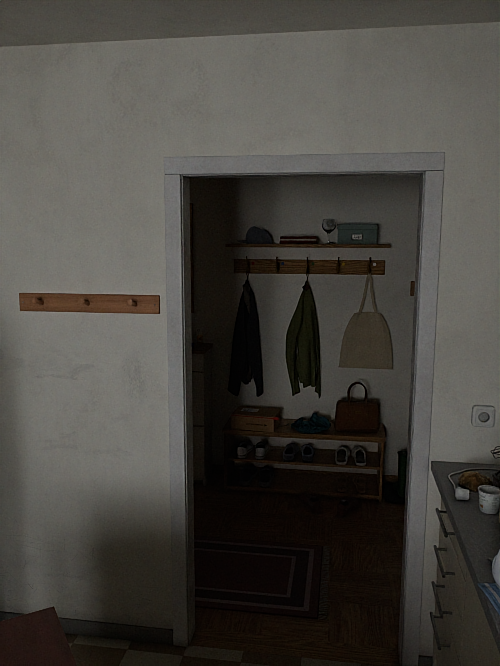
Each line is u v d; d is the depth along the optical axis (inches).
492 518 73.31
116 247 94.76
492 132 83.72
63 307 97.01
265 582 122.39
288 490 163.08
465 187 85.39
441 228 86.76
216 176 92.22
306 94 86.75
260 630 107.79
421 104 84.58
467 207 85.77
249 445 169.06
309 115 87.14
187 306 96.41
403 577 97.21
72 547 104.47
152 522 101.32
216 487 169.11
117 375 98.13
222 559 131.07
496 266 86.41
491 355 88.46
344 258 163.69
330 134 87.10
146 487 100.47
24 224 96.54
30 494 104.11
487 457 90.89
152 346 96.41
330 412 171.02
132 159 92.17
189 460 100.42
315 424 161.92
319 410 171.43
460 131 84.34
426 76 83.91
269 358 171.32
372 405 159.16
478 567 62.44
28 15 79.38
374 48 84.38
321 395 170.66
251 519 150.06
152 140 91.24
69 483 102.60
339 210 161.90
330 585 121.75
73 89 91.89
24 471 103.59
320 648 103.07
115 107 91.32
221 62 87.89
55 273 97.02
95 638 105.54
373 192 159.82
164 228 93.08
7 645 53.32
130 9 77.22
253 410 166.09
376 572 126.50
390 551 134.91
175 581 101.69
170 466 98.52
